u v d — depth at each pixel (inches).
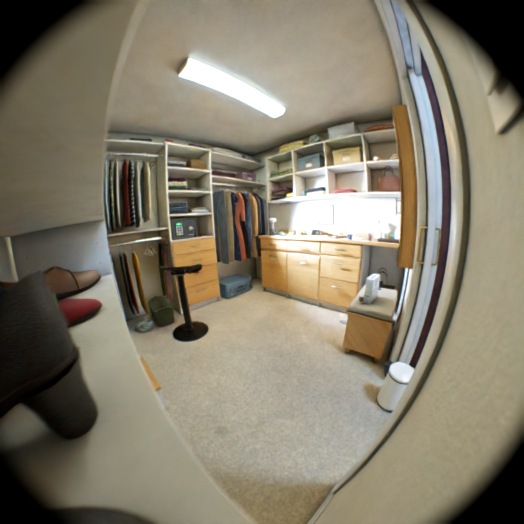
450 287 6.90
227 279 115.40
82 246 17.05
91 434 2.56
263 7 16.95
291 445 27.96
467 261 5.65
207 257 94.28
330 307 87.69
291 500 16.89
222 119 71.59
